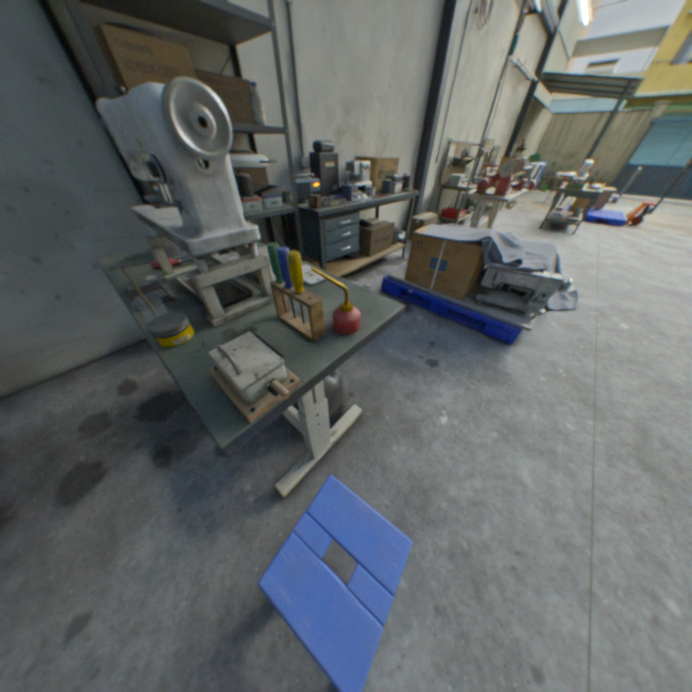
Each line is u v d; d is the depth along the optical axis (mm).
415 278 2104
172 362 520
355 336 608
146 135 413
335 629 430
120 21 1061
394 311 705
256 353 445
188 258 984
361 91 2146
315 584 473
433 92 2817
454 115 3509
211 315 619
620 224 4692
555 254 2006
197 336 592
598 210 5268
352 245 2172
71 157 1124
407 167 3199
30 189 1078
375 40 2028
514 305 1721
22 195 1070
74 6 738
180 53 972
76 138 1111
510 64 4146
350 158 2393
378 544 523
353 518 559
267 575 481
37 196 1101
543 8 3942
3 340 1216
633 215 4723
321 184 2025
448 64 2678
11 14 882
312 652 410
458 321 1962
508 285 2154
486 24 2958
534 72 5178
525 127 6529
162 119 374
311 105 1864
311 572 486
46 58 970
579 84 5495
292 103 1753
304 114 1854
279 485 944
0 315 1173
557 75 5116
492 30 3274
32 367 1339
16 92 955
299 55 1649
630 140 7536
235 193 510
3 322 1190
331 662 402
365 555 509
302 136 1900
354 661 403
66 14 961
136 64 896
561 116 8229
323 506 576
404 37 2237
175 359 528
